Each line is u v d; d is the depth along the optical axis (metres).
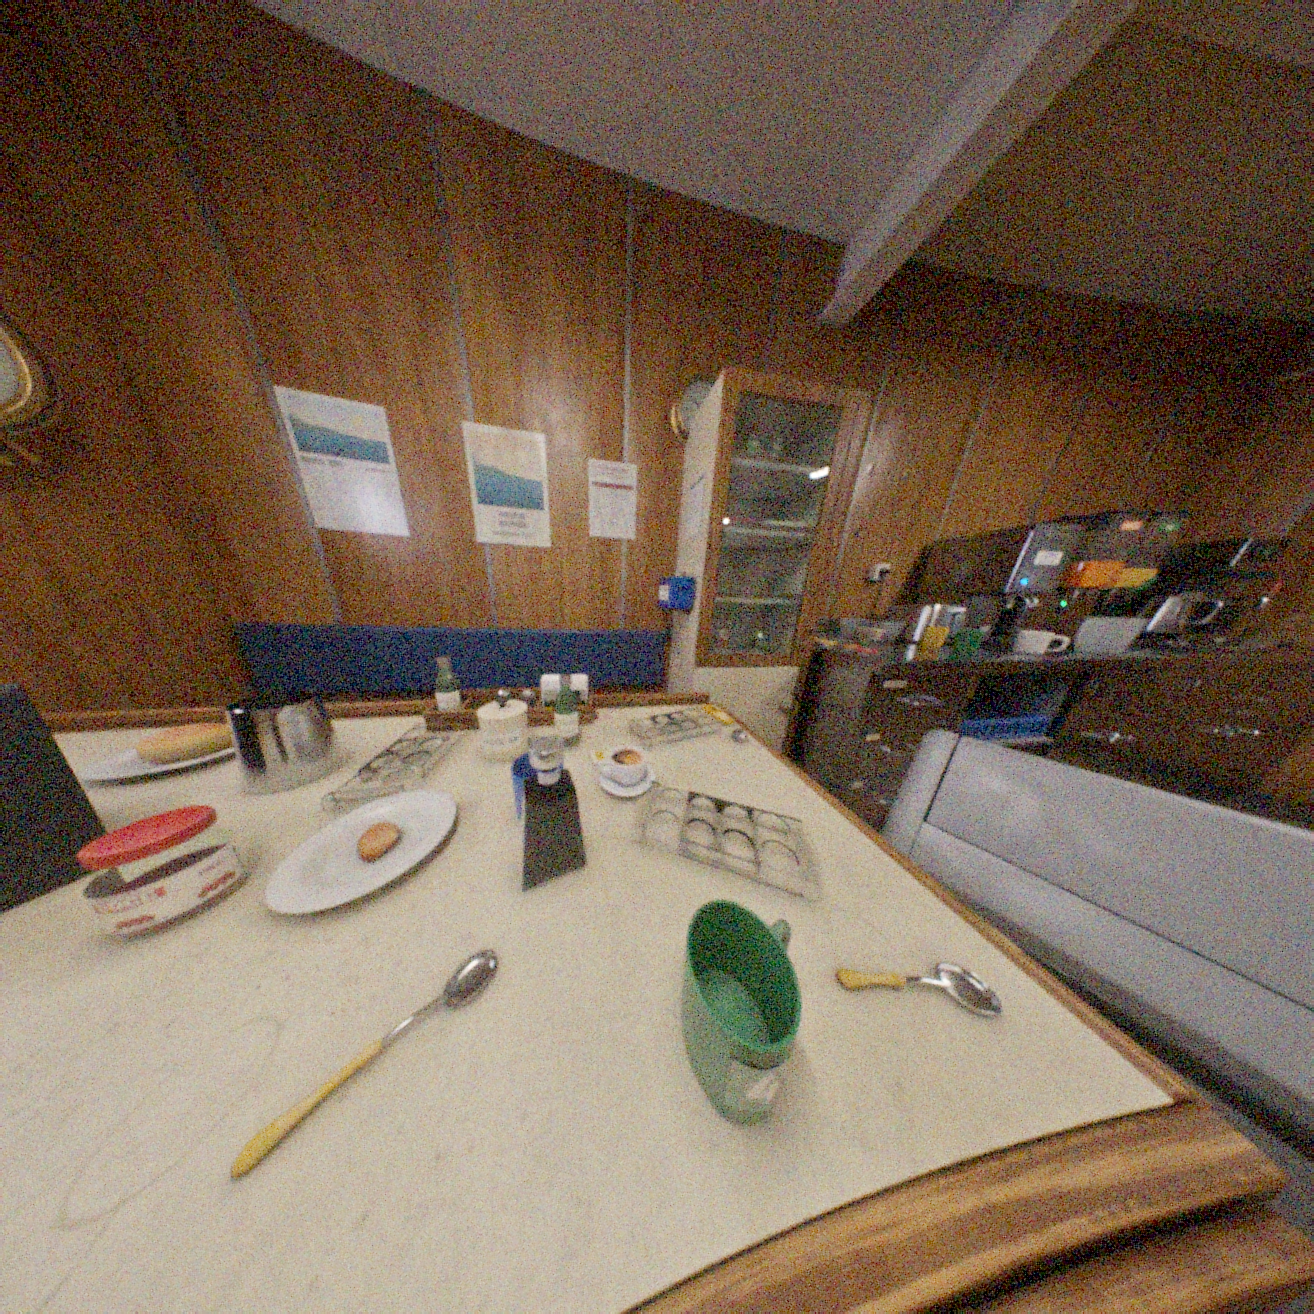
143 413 0.928
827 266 1.133
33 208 0.822
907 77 0.826
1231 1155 0.211
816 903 0.324
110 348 0.890
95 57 0.791
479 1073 0.209
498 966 0.263
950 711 1.103
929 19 0.765
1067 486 1.611
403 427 1.027
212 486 0.990
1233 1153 0.211
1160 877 0.376
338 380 0.971
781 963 0.214
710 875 0.350
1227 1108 0.329
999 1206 0.182
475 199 0.925
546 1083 0.205
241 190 0.856
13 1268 0.171
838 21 0.759
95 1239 0.173
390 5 0.774
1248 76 0.894
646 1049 0.220
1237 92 0.914
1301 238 1.250
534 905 0.311
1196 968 0.344
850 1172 0.184
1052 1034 0.246
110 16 0.783
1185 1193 0.196
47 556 0.773
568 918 0.300
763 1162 0.184
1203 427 1.658
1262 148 1.015
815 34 0.771
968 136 0.761
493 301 0.985
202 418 0.947
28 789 0.314
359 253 0.912
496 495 1.125
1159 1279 0.177
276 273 0.897
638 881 0.339
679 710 0.839
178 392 0.927
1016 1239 0.175
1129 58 0.840
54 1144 0.198
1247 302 1.458
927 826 0.497
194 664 0.997
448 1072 0.210
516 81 0.838
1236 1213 0.212
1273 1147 0.318
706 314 1.099
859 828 0.432
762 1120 0.196
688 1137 0.189
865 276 1.021
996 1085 0.219
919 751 0.563
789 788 0.514
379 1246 0.164
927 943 0.295
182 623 0.974
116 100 0.805
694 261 1.054
